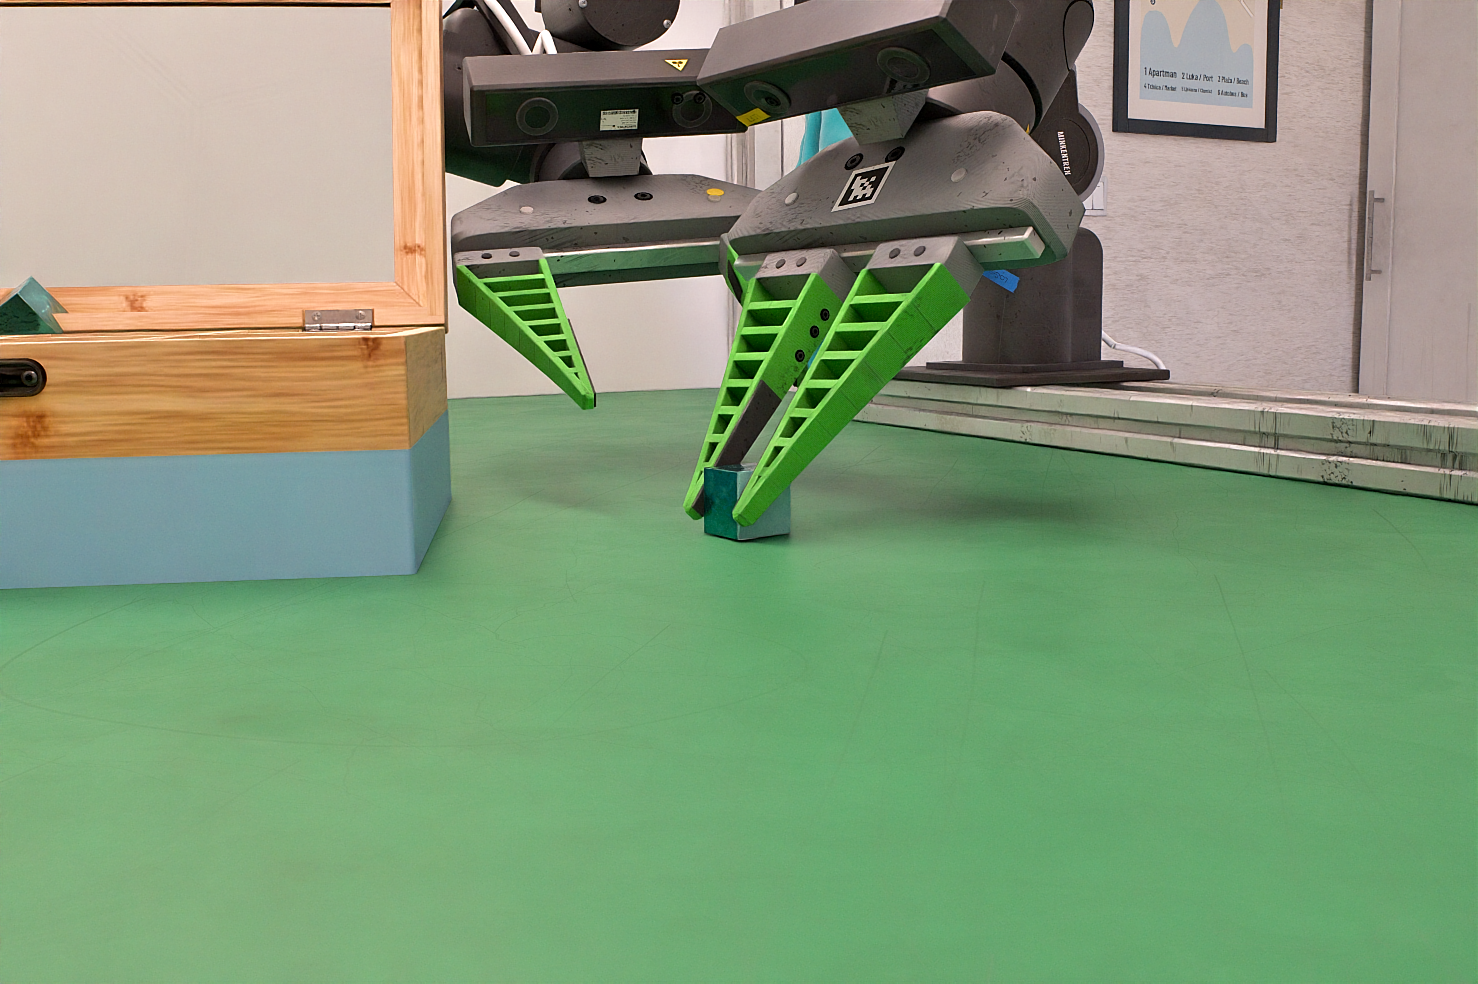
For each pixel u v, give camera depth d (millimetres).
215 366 384
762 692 275
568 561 417
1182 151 2884
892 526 476
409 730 252
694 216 601
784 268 504
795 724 253
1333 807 208
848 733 248
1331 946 163
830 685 279
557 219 587
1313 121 3040
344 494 394
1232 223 2969
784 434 449
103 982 157
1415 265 3003
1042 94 501
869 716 258
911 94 478
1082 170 782
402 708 266
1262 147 2982
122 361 380
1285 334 3077
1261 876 183
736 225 536
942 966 160
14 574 383
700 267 616
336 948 166
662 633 325
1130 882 182
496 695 274
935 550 429
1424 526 462
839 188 500
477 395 1167
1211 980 155
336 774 228
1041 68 498
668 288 1236
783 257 510
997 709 261
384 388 391
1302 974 156
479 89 568
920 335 448
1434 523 468
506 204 596
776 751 238
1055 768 228
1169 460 646
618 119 596
